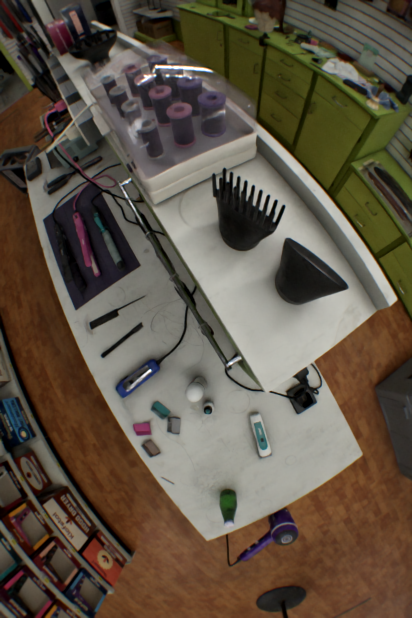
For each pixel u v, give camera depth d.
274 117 1.683
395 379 1.393
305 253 0.223
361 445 1.438
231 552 1.334
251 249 0.308
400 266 1.418
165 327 0.762
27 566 0.611
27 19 0.391
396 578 1.047
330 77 0.940
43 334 1.715
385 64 0.822
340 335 0.283
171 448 0.697
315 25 0.956
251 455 0.680
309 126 1.429
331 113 1.169
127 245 0.811
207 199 0.323
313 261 0.221
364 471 1.393
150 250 0.807
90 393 1.621
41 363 1.677
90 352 0.762
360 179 1.346
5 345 1.660
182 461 0.688
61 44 0.432
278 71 1.241
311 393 0.691
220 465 0.680
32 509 0.952
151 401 0.726
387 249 1.490
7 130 2.278
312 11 0.859
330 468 0.651
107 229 0.779
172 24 2.140
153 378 0.738
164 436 0.705
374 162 1.287
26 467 1.243
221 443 0.693
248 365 0.291
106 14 2.475
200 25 1.366
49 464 1.392
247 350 0.288
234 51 1.389
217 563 1.315
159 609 1.189
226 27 1.218
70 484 1.378
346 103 1.012
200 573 1.296
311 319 0.289
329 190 1.741
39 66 0.590
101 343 0.765
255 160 0.331
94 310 0.784
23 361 1.688
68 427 1.583
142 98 0.300
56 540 0.911
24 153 1.466
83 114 0.408
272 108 1.617
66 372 1.655
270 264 0.303
